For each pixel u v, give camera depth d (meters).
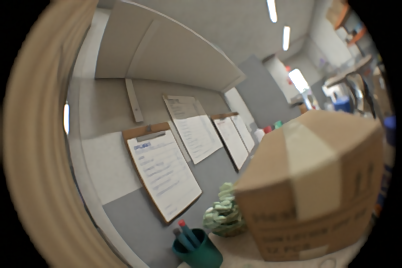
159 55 0.296
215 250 0.151
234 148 0.577
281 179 0.079
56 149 0.075
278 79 2.574
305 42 1.865
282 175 0.083
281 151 0.134
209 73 0.540
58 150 0.082
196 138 0.423
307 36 1.520
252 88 1.291
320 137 0.082
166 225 0.213
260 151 0.197
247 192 0.104
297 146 0.109
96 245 0.061
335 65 1.107
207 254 0.133
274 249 0.082
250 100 1.347
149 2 0.516
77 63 0.172
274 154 0.141
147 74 0.349
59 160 0.078
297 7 0.603
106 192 0.163
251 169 0.144
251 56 1.170
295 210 0.068
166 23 0.195
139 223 0.176
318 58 1.763
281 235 0.077
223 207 0.225
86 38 0.198
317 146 0.073
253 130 1.094
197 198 0.313
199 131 0.454
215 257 0.137
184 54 0.344
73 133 0.146
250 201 0.101
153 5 0.572
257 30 1.389
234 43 1.664
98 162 0.176
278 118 1.169
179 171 0.298
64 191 0.063
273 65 2.535
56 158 0.069
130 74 0.297
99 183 0.160
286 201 0.075
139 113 0.292
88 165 0.156
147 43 0.226
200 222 0.276
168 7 0.667
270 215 0.087
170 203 0.237
